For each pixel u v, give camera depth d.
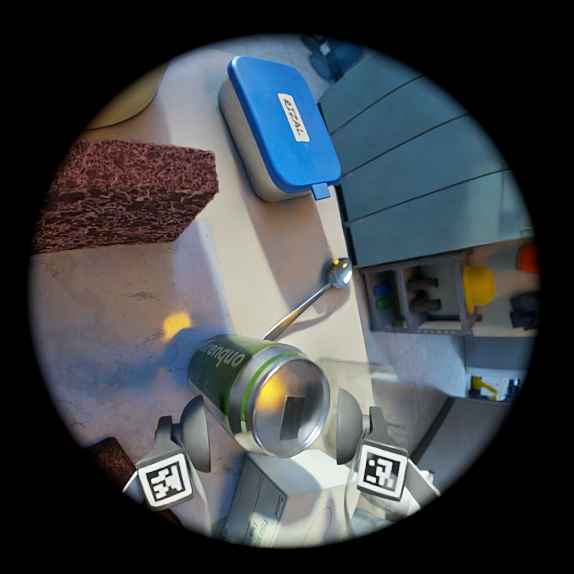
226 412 0.114
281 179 0.218
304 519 0.171
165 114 0.203
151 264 0.189
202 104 0.228
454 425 2.111
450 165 0.934
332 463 0.247
